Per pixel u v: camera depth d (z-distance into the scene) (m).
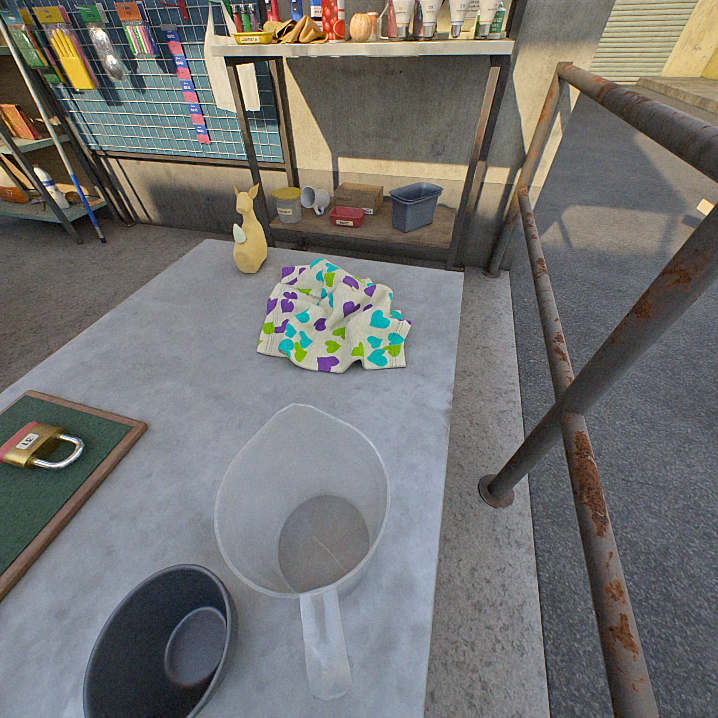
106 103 1.581
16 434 0.351
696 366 1.180
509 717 0.586
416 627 0.257
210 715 0.226
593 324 1.355
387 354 0.457
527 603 0.701
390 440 0.374
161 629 0.246
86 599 0.273
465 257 1.672
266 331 0.508
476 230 1.558
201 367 0.462
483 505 0.847
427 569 0.284
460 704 0.598
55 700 0.232
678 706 0.593
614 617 0.353
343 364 0.448
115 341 0.504
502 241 1.501
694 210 2.163
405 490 0.334
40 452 0.343
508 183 1.378
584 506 0.439
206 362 0.469
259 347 0.483
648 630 0.668
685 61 6.363
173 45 1.317
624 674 0.323
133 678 0.217
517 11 1.004
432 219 1.333
